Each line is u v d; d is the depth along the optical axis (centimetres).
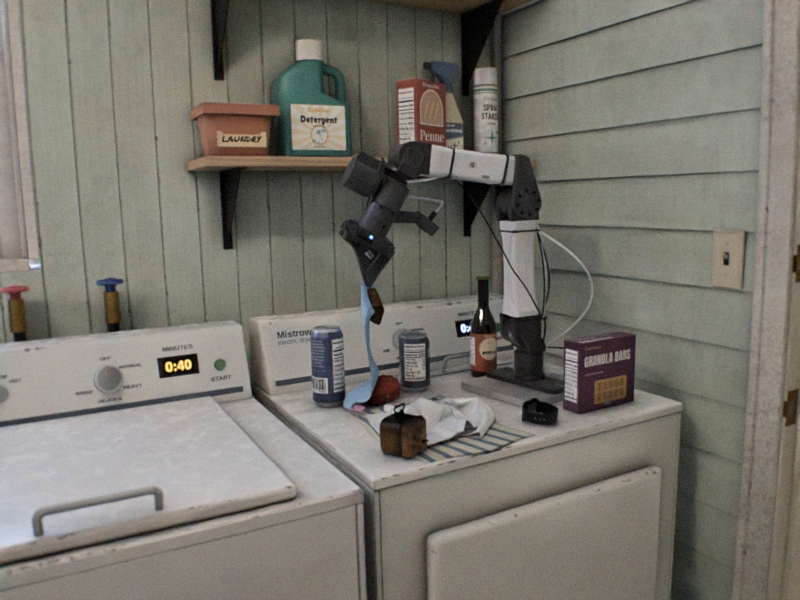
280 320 147.9
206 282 155.6
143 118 144.6
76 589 77.6
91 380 127.5
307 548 92.1
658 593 136.0
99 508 84.5
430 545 102.5
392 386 136.7
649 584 128.7
